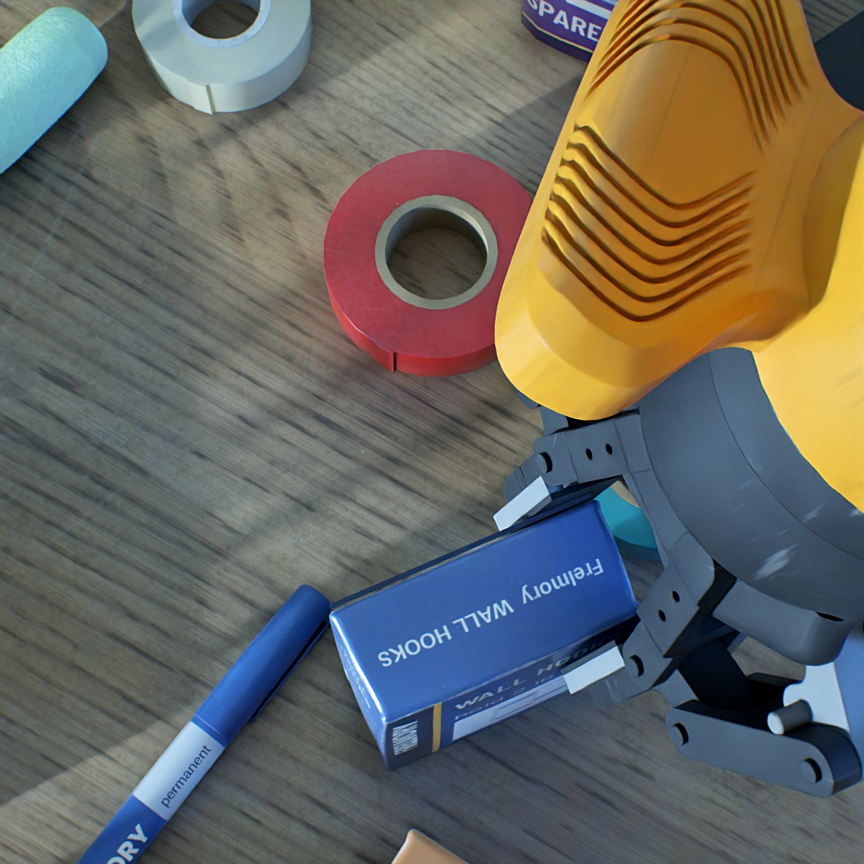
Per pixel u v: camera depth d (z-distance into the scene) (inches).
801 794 19.56
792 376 10.53
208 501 20.45
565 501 16.54
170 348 20.99
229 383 20.88
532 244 10.09
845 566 11.46
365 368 20.95
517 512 16.81
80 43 21.14
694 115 10.41
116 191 21.58
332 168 21.71
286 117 21.90
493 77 22.10
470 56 22.19
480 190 20.89
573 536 16.41
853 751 13.35
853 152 10.15
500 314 10.29
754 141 10.58
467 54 22.19
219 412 20.77
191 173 21.66
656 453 12.21
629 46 10.58
